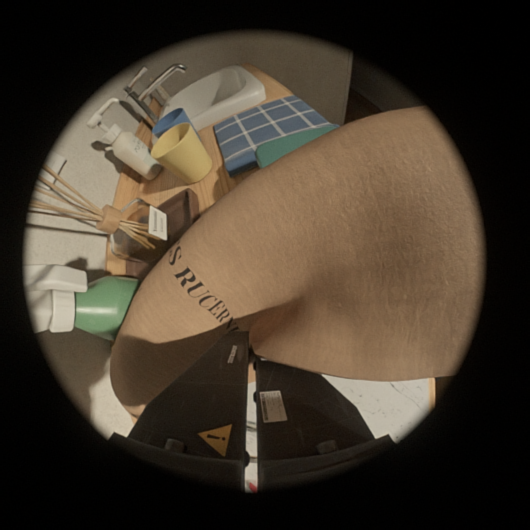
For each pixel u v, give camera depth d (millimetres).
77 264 144
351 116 1035
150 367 78
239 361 64
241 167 192
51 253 109
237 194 67
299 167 56
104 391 117
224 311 95
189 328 86
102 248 190
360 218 55
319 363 54
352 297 63
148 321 77
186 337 87
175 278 75
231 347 74
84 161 159
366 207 52
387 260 53
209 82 338
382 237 52
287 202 62
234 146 214
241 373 56
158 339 80
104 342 150
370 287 59
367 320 56
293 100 207
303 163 55
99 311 84
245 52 305
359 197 52
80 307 73
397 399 95
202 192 215
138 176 282
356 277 63
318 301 74
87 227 167
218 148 229
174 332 82
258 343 70
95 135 175
